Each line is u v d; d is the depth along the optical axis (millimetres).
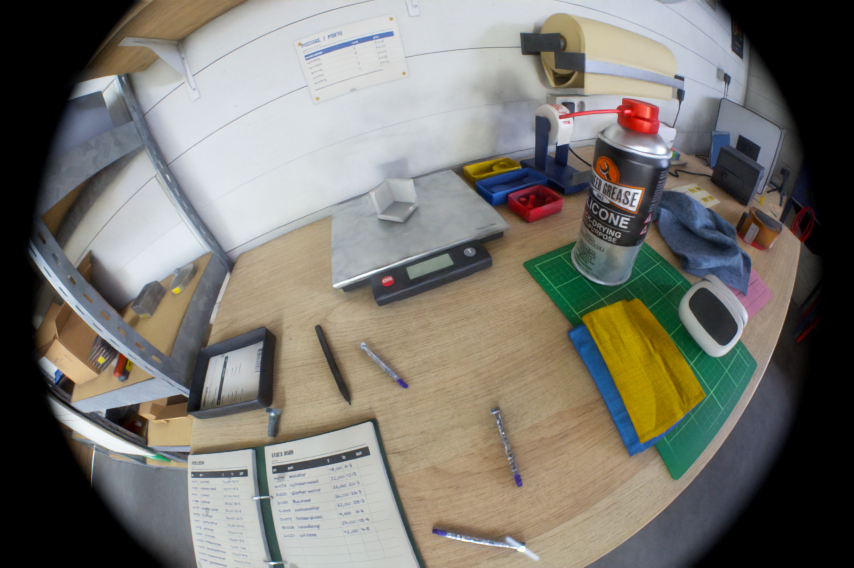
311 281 437
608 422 195
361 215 499
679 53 443
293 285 439
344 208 539
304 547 139
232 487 182
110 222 340
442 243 388
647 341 226
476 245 382
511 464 189
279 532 149
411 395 266
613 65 327
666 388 180
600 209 256
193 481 178
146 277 490
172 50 198
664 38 404
